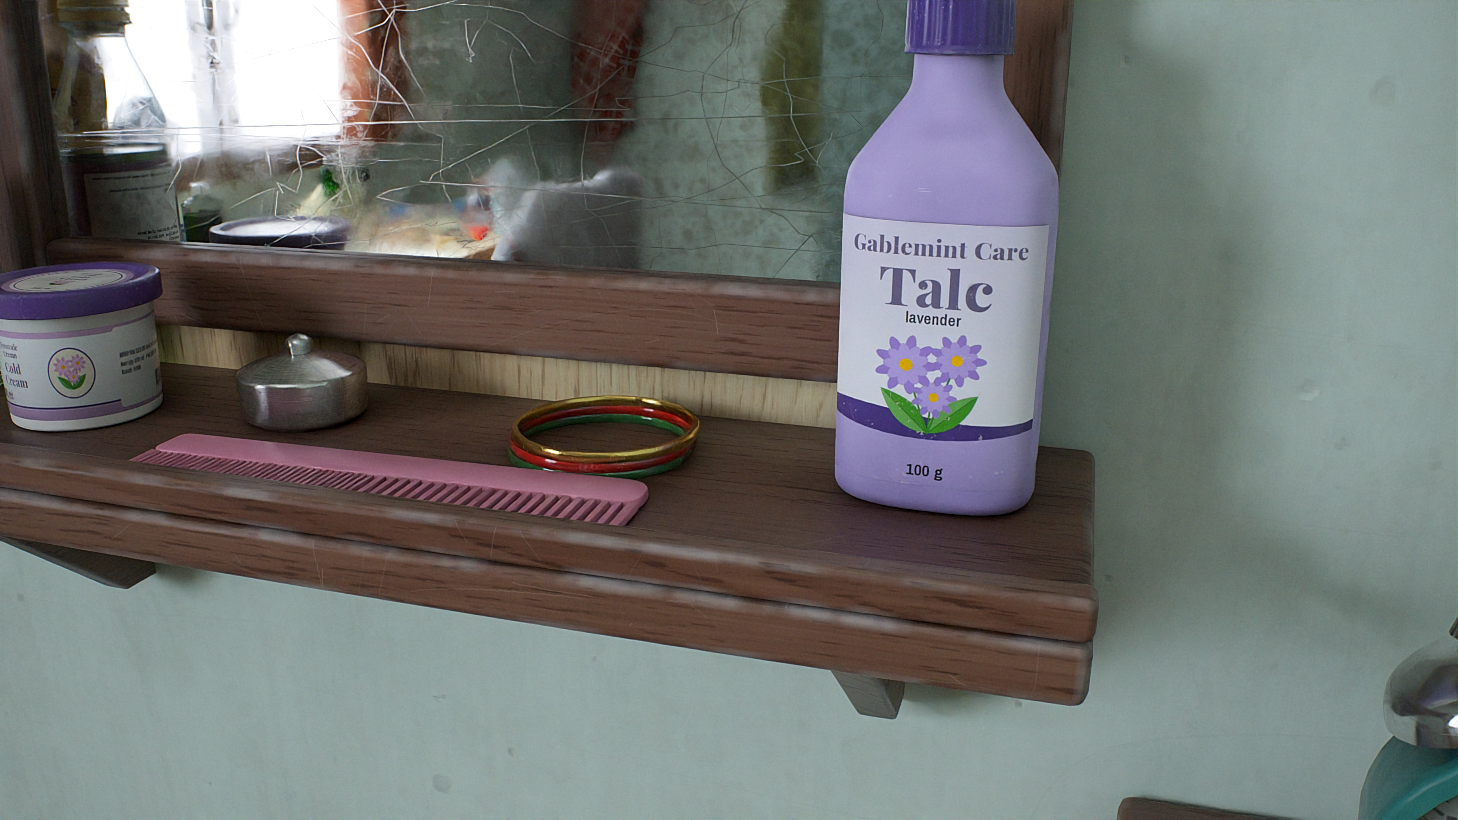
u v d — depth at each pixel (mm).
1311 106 366
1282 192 376
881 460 353
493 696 527
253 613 554
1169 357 401
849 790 487
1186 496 413
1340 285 378
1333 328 383
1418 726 304
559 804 534
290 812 586
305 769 574
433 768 550
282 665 558
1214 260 388
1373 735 418
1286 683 421
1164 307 397
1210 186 381
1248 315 389
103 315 415
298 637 550
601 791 525
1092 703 445
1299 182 373
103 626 587
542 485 365
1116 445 415
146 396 438
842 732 480
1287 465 400
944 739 468
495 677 523
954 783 472
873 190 333
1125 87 380
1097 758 451
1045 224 327
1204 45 370
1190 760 440
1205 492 410
